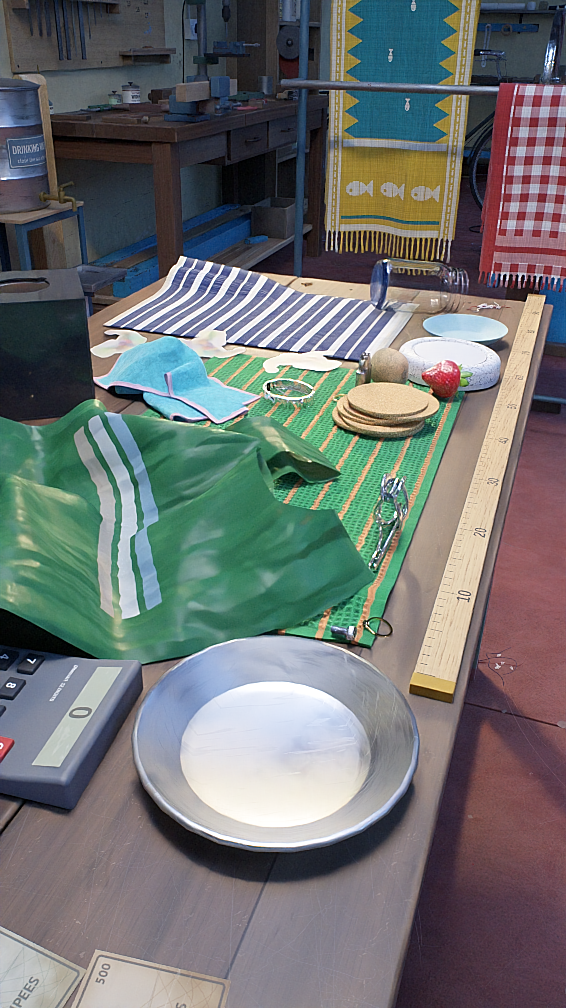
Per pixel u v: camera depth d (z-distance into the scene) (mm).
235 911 404
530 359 1081
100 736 479
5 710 500
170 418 885
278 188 5602
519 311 1297
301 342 1140
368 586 626
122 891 412
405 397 899
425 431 890
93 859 428
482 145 5456
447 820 1365
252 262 3930
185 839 439
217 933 394
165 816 452
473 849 1317
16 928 394
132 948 387
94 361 1072
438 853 1309
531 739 1525
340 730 508
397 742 481
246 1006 364
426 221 2388
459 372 947
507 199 2125
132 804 459
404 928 397
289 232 4376
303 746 496
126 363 984
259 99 3838
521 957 1163
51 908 404
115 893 411
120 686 508
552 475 2448
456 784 1431
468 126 7606
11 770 458
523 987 1126
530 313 1261
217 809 452
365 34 2229
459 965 1152
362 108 2326
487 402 972
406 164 2334
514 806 1392
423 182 2335
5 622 598
